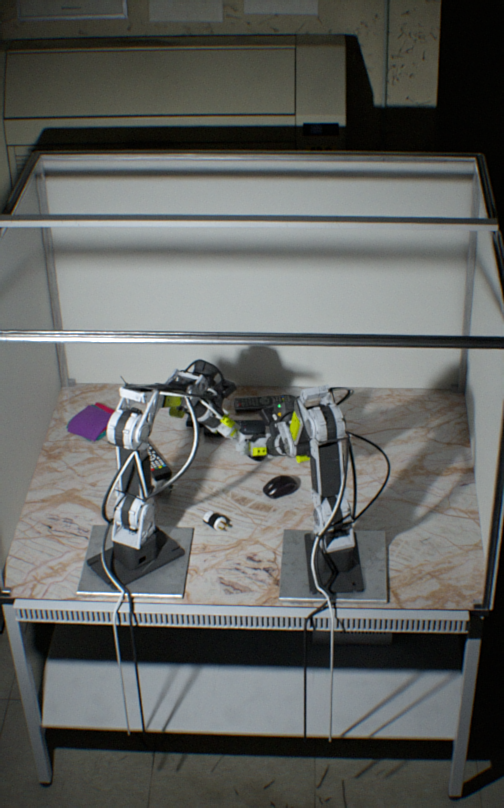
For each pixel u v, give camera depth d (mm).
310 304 3622
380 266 3541
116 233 3523
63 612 3051
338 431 2945
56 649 3626
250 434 3577
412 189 3402
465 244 3487
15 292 3231
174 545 3188
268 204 3450
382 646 3618
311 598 3042
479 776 3514
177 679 3528
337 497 3048
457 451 3517
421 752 3590
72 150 3646
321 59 3578
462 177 3373
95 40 3656
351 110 3796
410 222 2984
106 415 3631
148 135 3614
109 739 3647
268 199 3442
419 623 3014
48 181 3442
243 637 3657
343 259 3534
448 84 4791
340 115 3566
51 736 3656
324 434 2937
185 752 3606
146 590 3072
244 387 3784
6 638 3981
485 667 3851
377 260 3530
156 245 3539
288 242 3513
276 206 3452
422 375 3738
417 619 3002
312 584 3066
